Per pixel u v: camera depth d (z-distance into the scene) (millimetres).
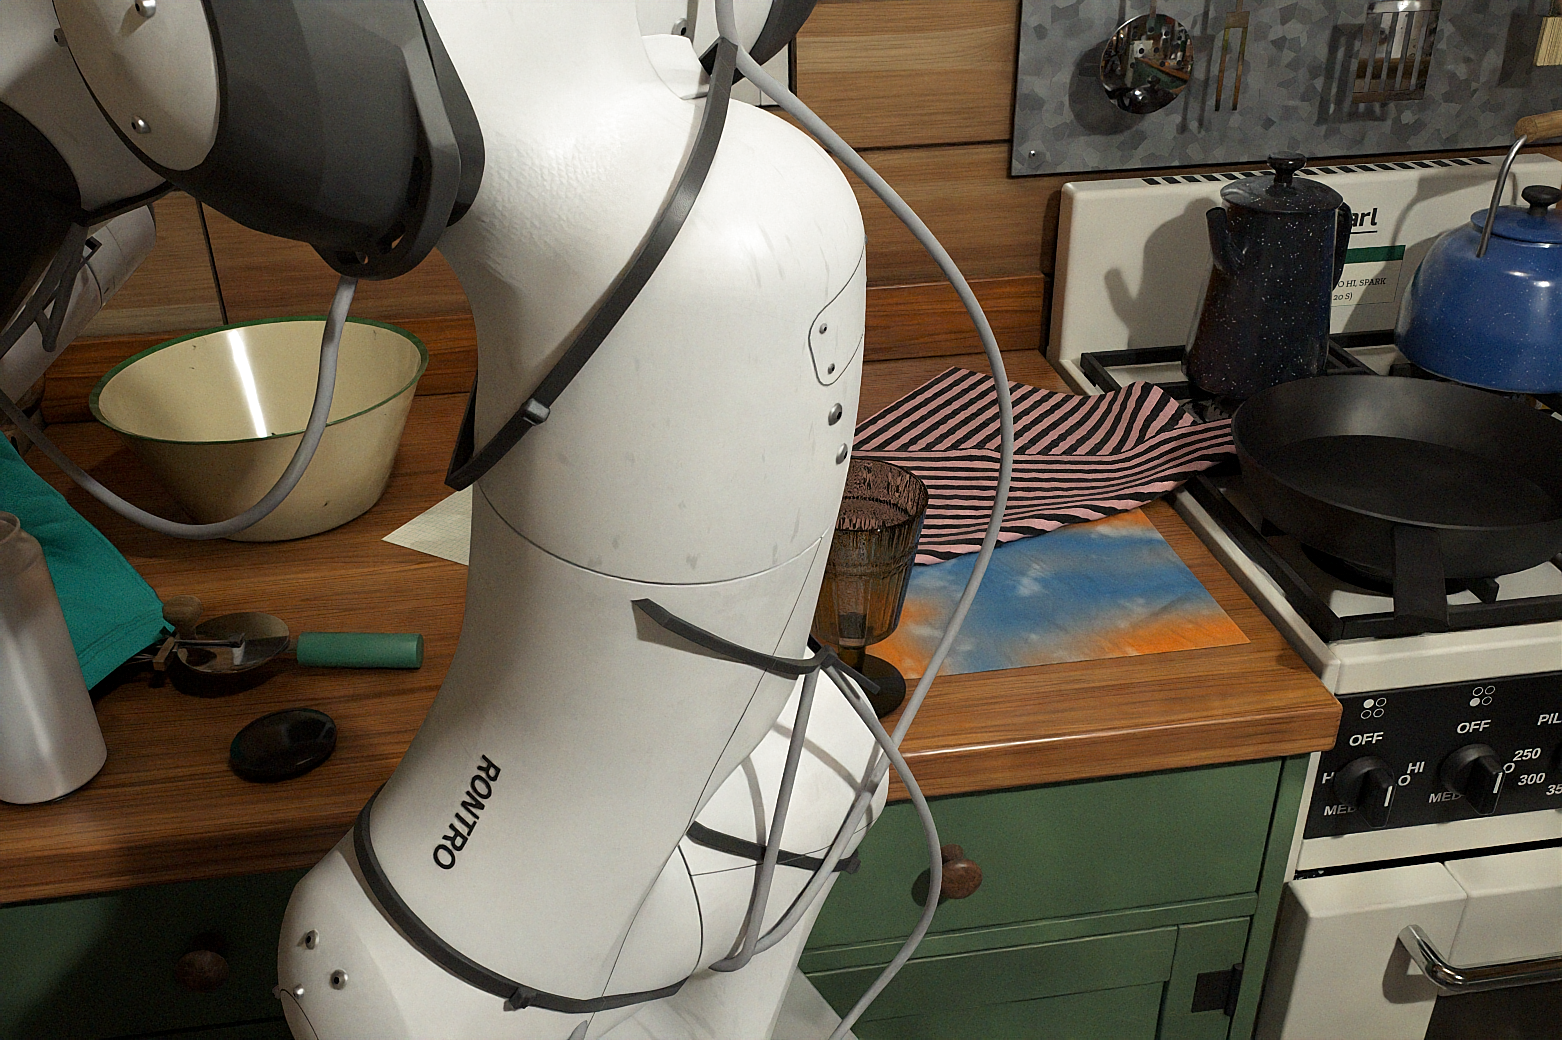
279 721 860
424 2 296
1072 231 1310
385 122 298
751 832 505
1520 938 1010
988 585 1009
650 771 414
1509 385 1198
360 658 918
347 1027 435
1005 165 1335
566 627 382
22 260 484
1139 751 867
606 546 359
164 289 1273
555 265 329
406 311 1317
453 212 330
